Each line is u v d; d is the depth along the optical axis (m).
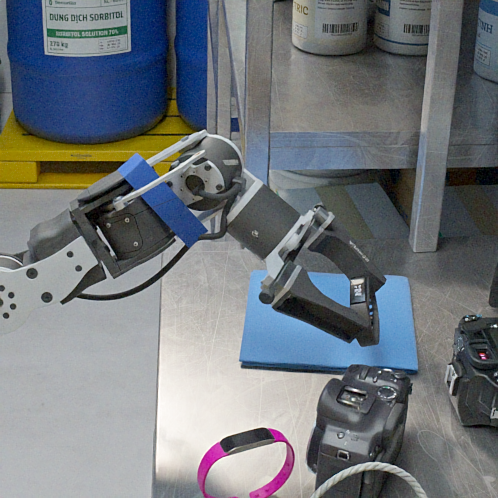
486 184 1.546
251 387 0.878
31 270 0.793
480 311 0.991
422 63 1.409
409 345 0.923
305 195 1.454
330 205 1.421
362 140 1.121
